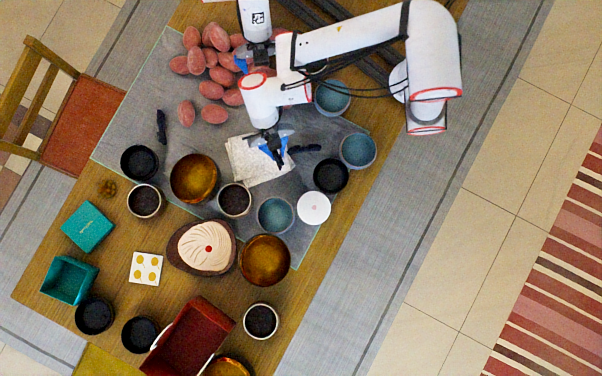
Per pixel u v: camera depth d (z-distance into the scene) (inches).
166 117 72.21
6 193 101.33
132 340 68.31
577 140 102.11
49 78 78.38
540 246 100.10
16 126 102.64
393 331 98.62
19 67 70.77
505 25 104.24
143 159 70.99
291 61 54.91
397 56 71.42
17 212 100.77
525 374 97.54
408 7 47.73
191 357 68.92
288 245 70.43
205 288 69.92
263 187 71.21
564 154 101.84
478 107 102.62
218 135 71.94
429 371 97.86
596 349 97.95
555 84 103.23
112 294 69.87
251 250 68.50
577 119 102.53
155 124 72.11
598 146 101.80
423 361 98.05
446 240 100.27
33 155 82.05
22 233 100.37
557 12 104.69
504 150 101.96
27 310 98.91
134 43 104.02
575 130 102.31
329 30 52.83
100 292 69.90
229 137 71.91
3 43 104.32
